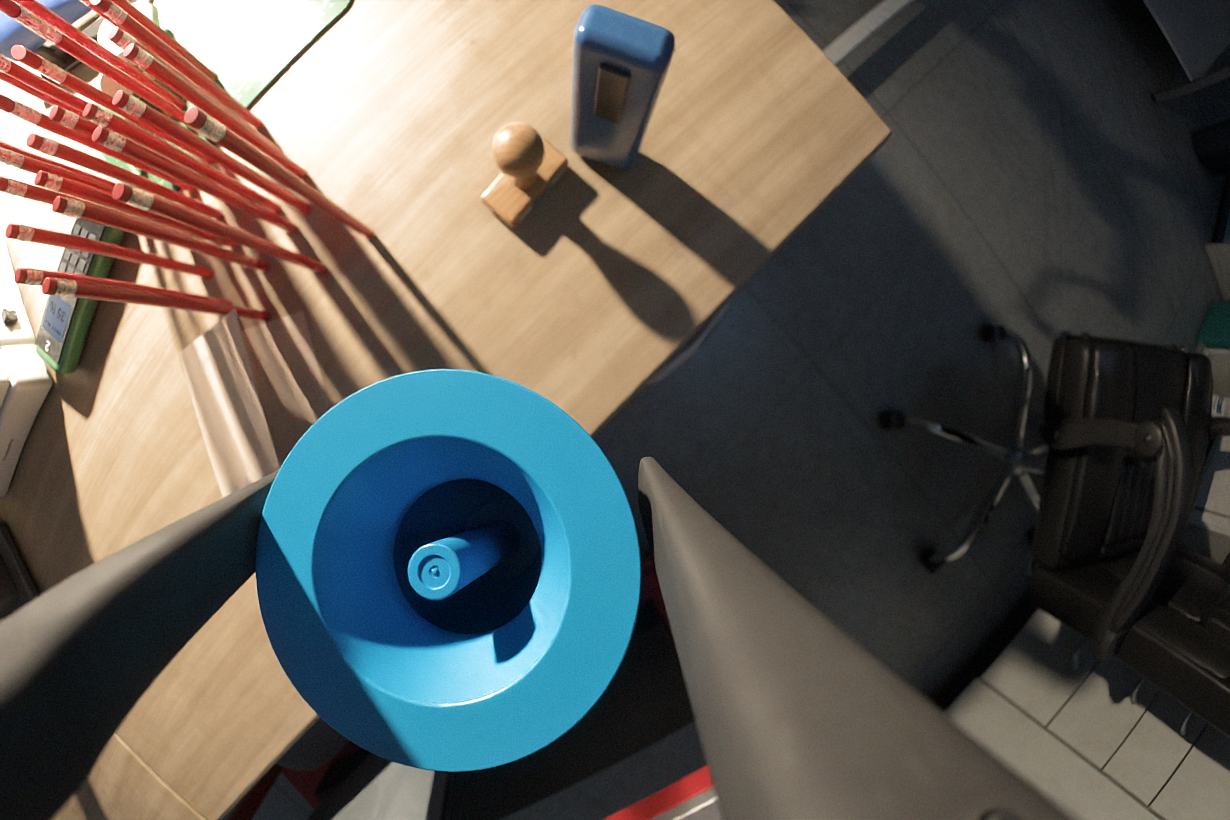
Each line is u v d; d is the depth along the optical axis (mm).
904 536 1233
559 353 358
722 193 359
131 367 319
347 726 80
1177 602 617
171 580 62
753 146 358
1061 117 1177
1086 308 1242
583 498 86
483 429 88
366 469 88
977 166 1158
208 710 352
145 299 209
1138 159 1230
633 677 916
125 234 308
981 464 1242
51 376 301
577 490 87
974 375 1213
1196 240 1299
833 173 368
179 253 316
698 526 75
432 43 324
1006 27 1131
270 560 84
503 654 90
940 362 1196
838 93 361
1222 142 1108
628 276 358
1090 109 1189
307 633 82
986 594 1289
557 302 354
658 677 922
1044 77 1159
